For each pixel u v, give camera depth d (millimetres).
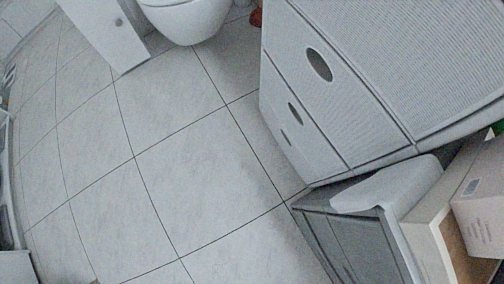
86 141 814
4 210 569
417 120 188
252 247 700
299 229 718
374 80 218
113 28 647
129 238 696
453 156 181
